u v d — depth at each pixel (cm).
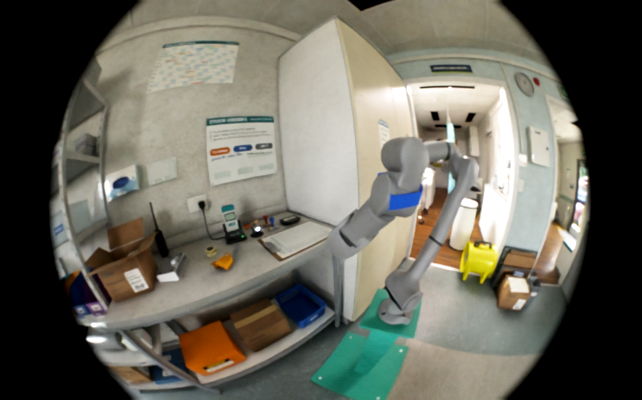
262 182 94.9
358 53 53.1
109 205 21.2
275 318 68.1
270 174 98.0
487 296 62.2
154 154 43.1
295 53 66.9
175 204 57.0
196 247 58.9
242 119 76.0
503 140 109.9
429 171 305.4
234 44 52.7
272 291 108.8
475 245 96.5
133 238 27.9
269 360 51.9
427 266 28.6
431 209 320.5
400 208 22.2
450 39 41.4
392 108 84.3
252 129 82.1
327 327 96.8
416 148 19.3
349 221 34.4
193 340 39.2
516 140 41.3
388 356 59.0
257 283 46.3
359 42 53.0
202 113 58.5
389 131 80.8
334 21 40.2
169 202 54.1
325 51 53.1
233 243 64.9
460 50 45.7
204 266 45.3
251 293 95.4
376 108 67.6
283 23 63.7
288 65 74.5
